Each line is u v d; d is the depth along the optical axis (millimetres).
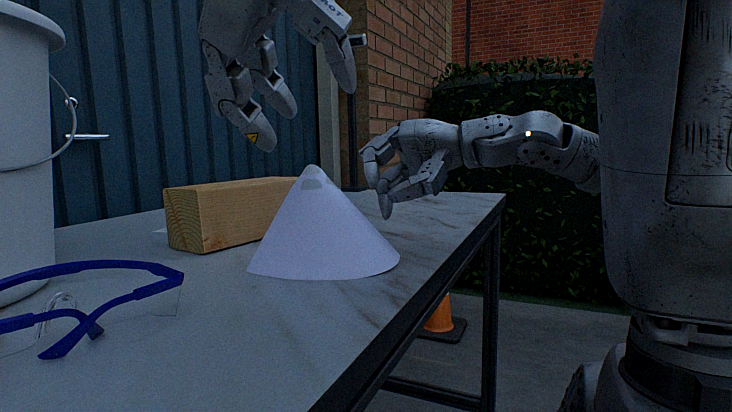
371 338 321
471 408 1195
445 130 516
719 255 236
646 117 244
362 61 1837
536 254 2460
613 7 271
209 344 318
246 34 299
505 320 2206
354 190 1225
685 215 234
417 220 778
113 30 1033
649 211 250
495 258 1102
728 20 211
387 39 2031
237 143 1437
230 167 1428
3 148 379
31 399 254
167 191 600
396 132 532
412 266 499
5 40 373
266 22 327
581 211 2310
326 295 413
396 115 2190
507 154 498
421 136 516
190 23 1232
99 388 264
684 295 257
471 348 1923
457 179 2563
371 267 470
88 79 977
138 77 1087
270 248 483
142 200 1113
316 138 1922
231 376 274
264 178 721
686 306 260
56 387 266
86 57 970
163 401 249
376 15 1894
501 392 1587
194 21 1245
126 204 1071
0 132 375
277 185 671
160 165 1173
